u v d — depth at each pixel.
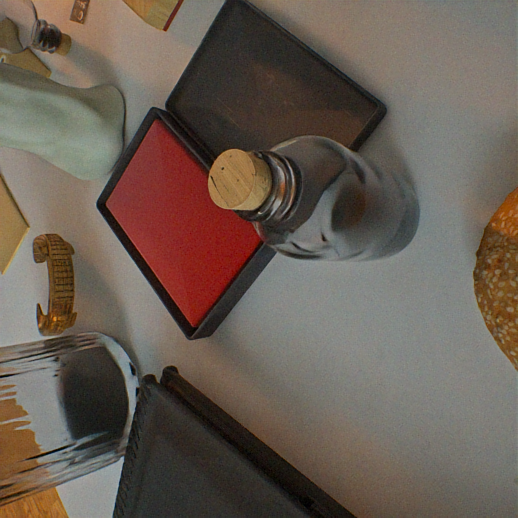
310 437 0.215
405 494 0.190
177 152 0.251
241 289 0.230
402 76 0.198
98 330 0.303
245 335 0.238
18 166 0.367
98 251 0.307
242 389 0.237
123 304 0.291
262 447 0.205
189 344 0.259
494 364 0.174
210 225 0.236
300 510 0.180
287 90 0.226
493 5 0.179
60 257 0.304
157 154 0.259
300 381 0.219
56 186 0.337
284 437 0.222
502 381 0.172
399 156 0.197
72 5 0.336
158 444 0.218
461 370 0.180
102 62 0.313
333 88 0.213
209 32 0.250
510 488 0.169
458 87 0.185
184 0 0.273
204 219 0.238
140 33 0.293
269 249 0.219
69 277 0.304
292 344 0.222
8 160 0.376
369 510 0.198
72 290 0.304
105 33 0.313
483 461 0.174
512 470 0.169
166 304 0.248
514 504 0.168
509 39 0.176
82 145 0.277
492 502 0.172
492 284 0.153
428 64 0.192
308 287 0.219
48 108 0.255
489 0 0.180
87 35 0.324
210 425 0.218
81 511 0.305
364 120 0.204
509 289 0.148
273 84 0.231
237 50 0.245
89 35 0.323
